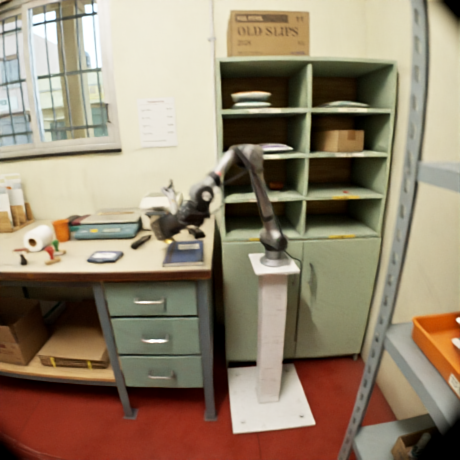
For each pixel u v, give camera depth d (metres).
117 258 1.047
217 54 1.379
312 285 1.342
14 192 1.506
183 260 0.995
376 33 1.231
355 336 1.438
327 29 1.331
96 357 1.216
